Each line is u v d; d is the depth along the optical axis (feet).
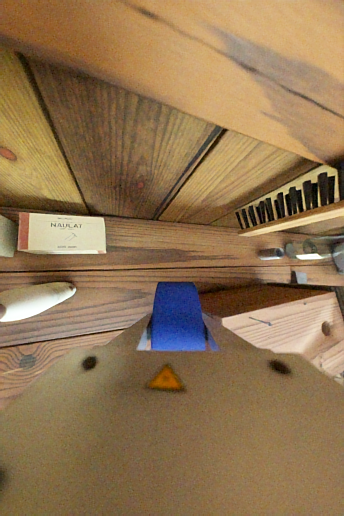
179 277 1.046
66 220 0.735
